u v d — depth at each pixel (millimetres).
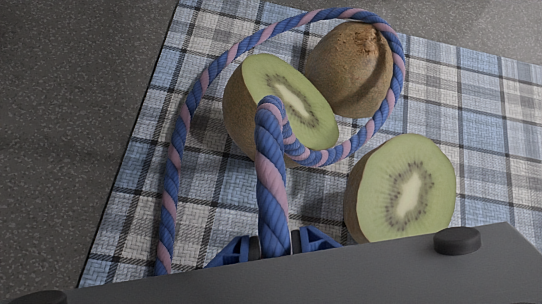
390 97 377
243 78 346
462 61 477
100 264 315
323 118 376
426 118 434
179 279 90
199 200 350
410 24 485
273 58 377
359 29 415
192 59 402
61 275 308
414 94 443
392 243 98
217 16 429
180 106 380
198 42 411
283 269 92
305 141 351
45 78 365
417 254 94
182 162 360
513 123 456
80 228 323
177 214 341
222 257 159
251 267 93
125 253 321
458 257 92
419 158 360
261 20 439
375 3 486
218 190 357
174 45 404
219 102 390
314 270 91
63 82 367
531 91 481
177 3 427
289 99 363
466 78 468
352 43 407
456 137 432
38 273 305
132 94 377
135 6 414
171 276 92
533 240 403
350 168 392
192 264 329
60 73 370
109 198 337
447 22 499
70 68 374
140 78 385
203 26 420
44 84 363
